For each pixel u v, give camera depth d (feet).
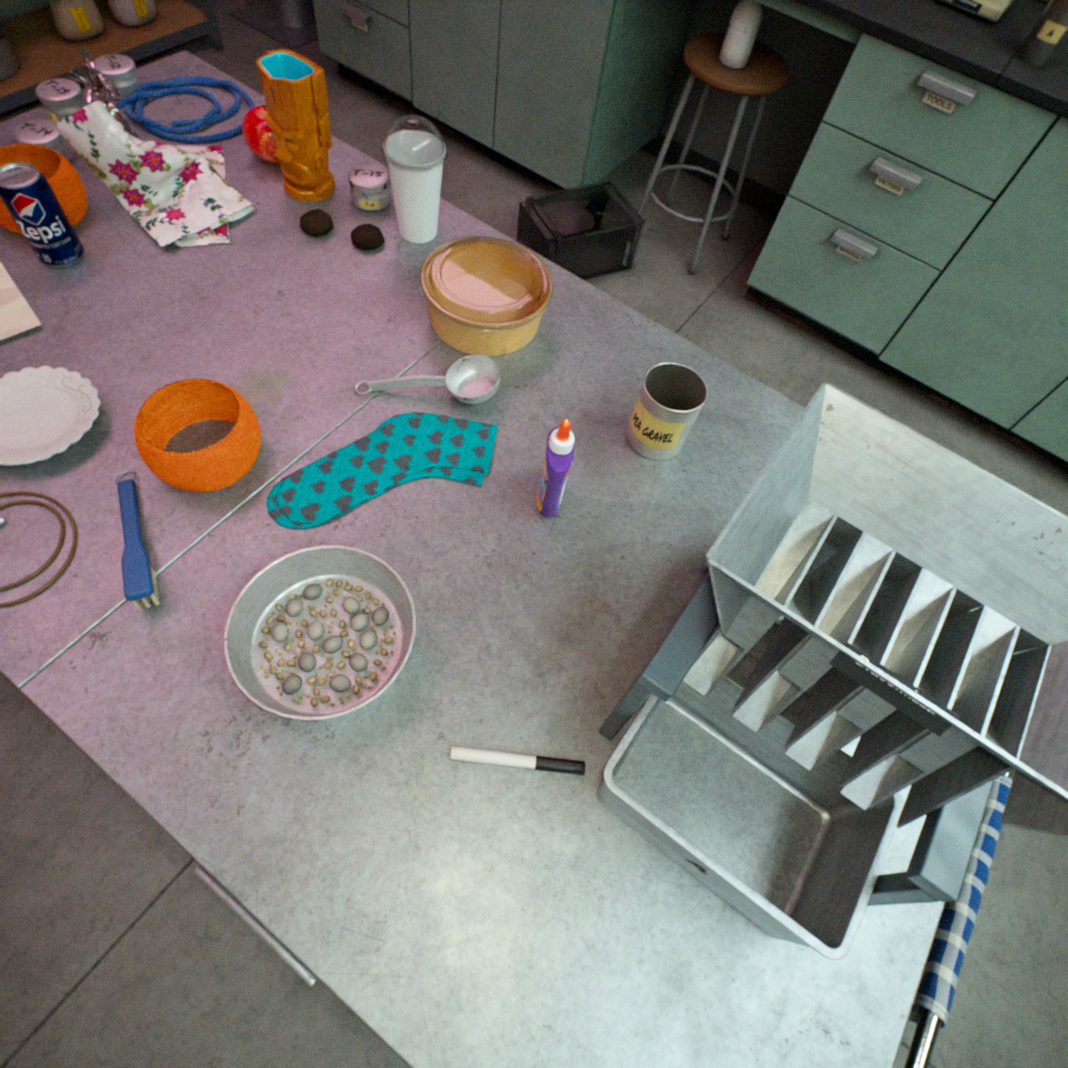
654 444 2.825
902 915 2.102
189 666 2.240
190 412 2.719
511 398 3.003
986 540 1.664
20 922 4.112
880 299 6.714
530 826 2.110
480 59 7.576
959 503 1.667
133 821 4.457
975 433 7.225
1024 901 4.847
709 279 8.037
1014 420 6.727
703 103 7.411
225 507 2.559
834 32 5.596
